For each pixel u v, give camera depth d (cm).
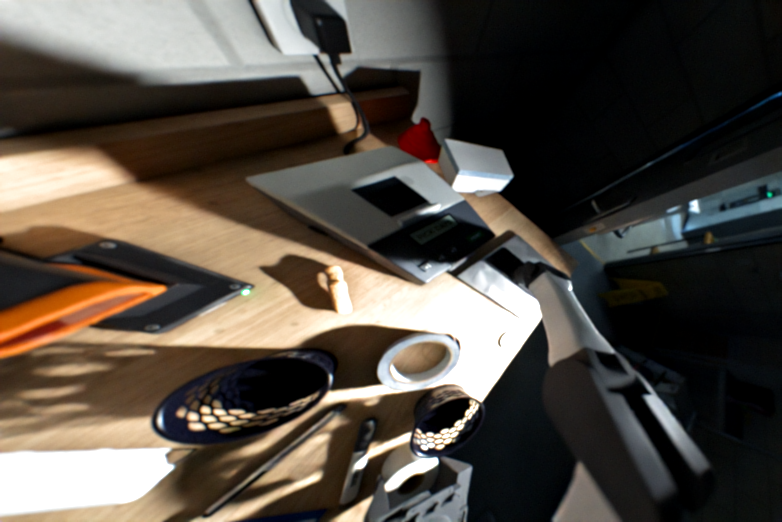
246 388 23.5
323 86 27.0
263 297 25.5
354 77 28.5
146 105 18.9
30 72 14.4
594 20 56.7
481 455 116.8
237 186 25.4
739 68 69.1
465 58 38.5
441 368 34.0
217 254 23.9
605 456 11.7
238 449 22.9
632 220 47.9
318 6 19.0
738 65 68.7
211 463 21.8
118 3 14.3
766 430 172.2
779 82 68.6
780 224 320.6
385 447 30.5
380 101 32.2
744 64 68.0
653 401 17.4
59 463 16.5
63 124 16.9
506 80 53.4
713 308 210.4
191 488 20.9
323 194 21.2
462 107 50.9
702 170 38.9
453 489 25.6
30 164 16.4
